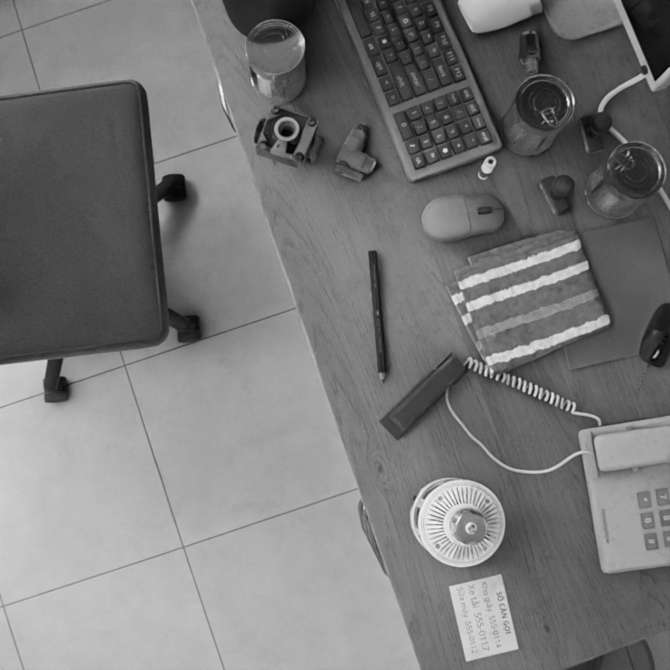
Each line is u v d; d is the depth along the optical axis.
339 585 2.002
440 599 1.266
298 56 1.239
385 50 1.336
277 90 1.291
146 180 1.639
